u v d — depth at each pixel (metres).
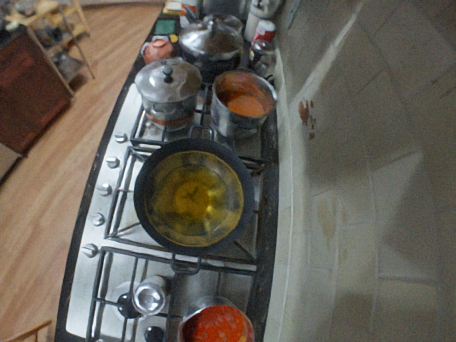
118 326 0.450
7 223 1.435
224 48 0.523
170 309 0.425
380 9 0.172
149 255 0.502
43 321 1.226
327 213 0.317
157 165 0.458
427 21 0.110
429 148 0.134
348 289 0.228
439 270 0.111
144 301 0.371
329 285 0.271
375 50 0.199
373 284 0.187
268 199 0.547
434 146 0.128
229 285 0.480
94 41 2.071
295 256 0.401
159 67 0.465
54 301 1.274
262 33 0.612
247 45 0.741
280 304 0.412
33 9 0.930
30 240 1.399
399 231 0.166
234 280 0.483
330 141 0.329
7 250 1.371
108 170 0.566
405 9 0.133
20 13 0.904
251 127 0.441
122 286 0.478
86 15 2.311
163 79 0.450
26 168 1.576
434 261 0.117
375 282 0.185
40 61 1.153
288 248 0.440
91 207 0.536
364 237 0.221
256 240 0.485
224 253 0.502
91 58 1.966
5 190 1.519
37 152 1.619
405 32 0.143
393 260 0.166
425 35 0.118
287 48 0.543
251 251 0.503
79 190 1.513
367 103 0.228
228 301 0.396
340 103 0.296
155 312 0.364
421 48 0.127
